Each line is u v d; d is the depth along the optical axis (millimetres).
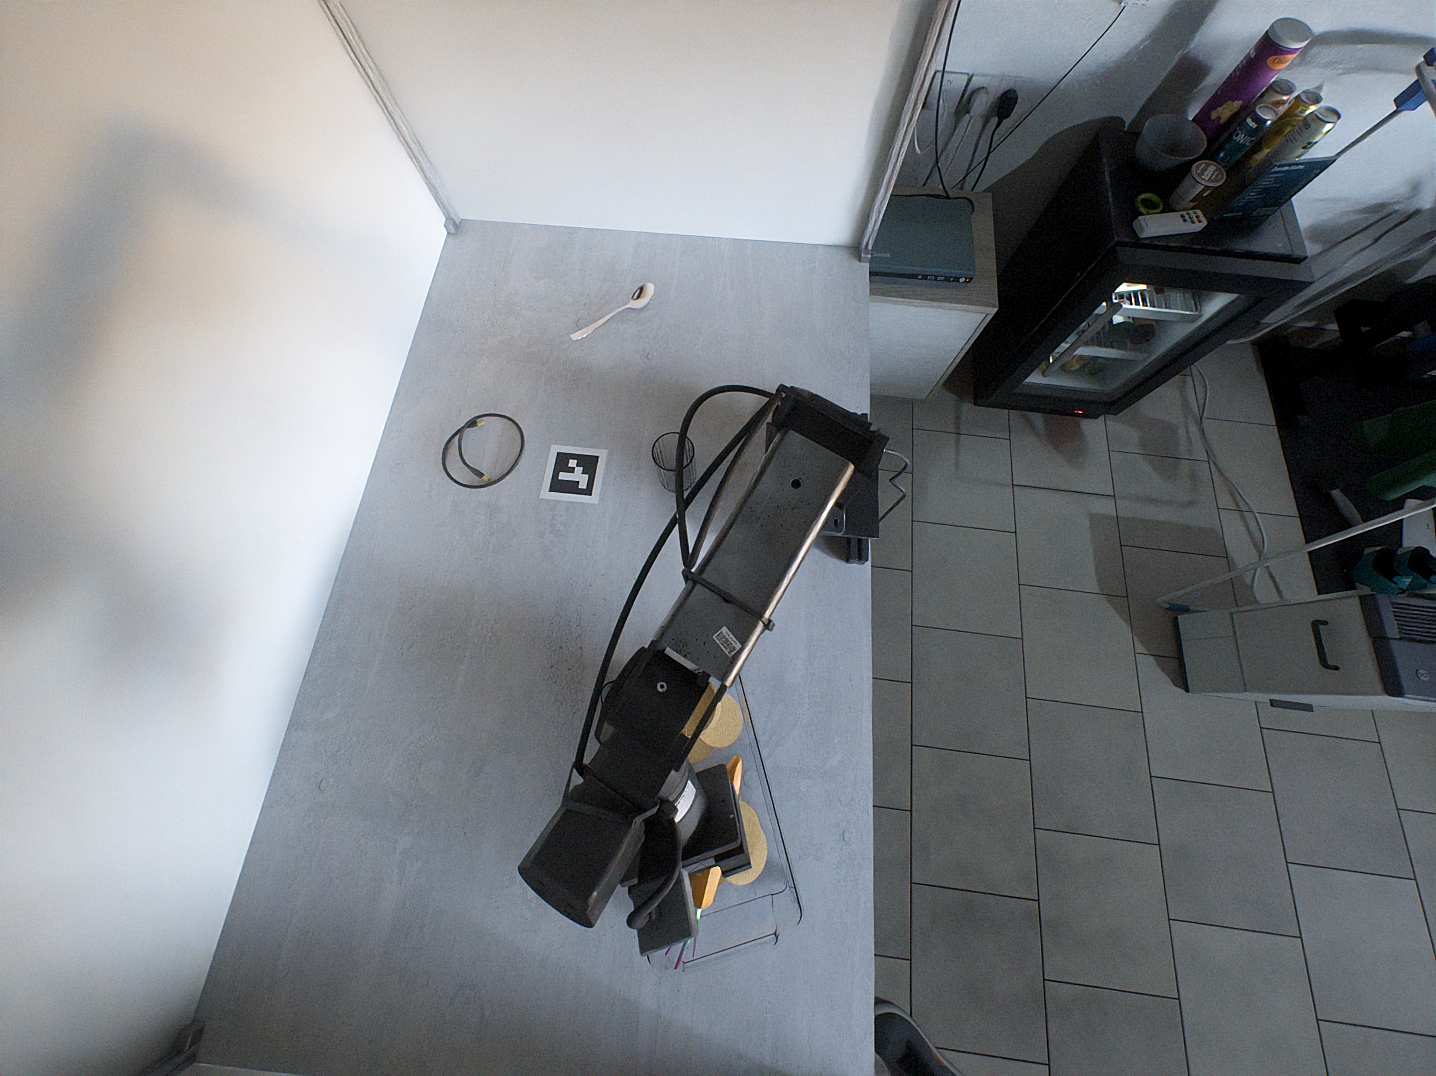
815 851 667
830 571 782
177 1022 592
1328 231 1422
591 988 621
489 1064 598
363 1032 607
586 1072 596
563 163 868
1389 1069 1199
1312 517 1619
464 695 724
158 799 552
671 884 298
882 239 1247
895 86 716
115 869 517
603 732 333
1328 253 1483
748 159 834
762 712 719
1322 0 991
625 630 754
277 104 622
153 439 519
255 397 624
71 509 459
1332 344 1793
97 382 470
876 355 1489
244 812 655
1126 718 1437
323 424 730
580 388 880
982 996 1239
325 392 728
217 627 601
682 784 368
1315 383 1772
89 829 492
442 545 793
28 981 456
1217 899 1303
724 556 323
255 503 636
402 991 619
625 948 633
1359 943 1275
